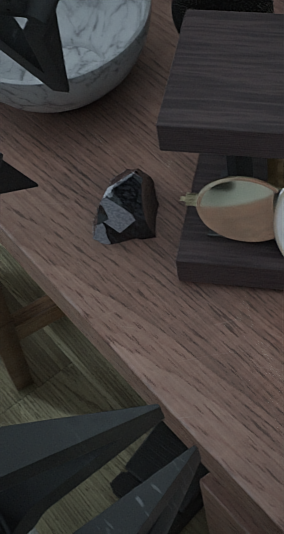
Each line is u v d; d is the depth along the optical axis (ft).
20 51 1.966
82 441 1.309
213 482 2.509
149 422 1.365
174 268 2.238
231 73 1.935
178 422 2.062
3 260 5.396
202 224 2.197
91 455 1.358
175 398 2.074
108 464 4.728
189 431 2.037
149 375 2.108
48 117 2.507
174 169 2.380
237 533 2.508
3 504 1.391
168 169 2.382
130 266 2.253
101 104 2.510
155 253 2.264
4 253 5.419
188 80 1.936
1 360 4.901
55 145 2.458
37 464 1.291
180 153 2.403
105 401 4.899
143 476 4.518
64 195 2.376
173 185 2.356
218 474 2.043
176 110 1.894
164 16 2.646
